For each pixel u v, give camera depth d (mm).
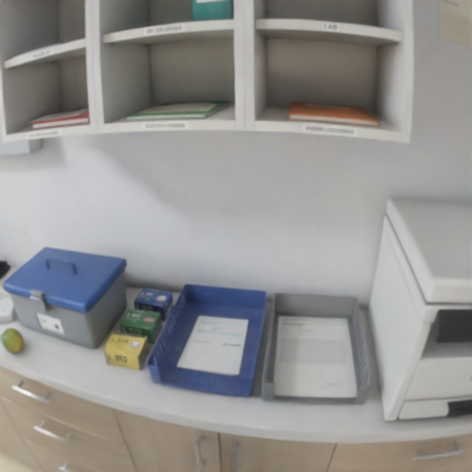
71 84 969
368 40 648
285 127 647
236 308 1101
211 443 804
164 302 1051
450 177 866
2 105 740
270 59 849
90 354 912
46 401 845
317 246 1029
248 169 984
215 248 1097
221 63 876
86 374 844
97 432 907
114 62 718
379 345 846
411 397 641
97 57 657
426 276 566
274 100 889
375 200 943
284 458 781
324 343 943
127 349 868
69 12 879
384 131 610
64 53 723
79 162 1077
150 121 692
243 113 652
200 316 1062
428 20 719
